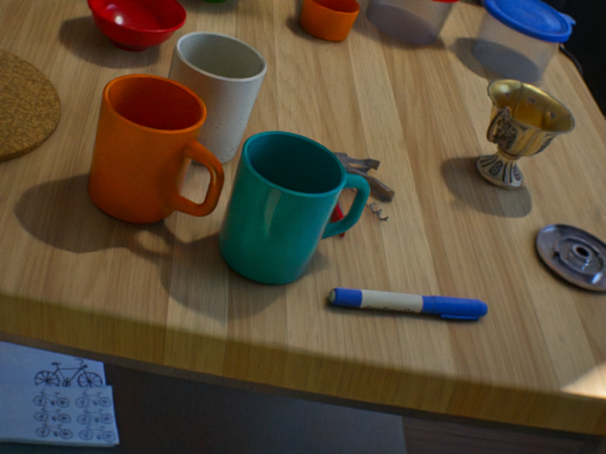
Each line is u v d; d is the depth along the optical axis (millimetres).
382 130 996
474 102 1106
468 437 1856
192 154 736
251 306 726
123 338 695
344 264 797
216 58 882
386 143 976
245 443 1390
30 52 942
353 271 792
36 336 695
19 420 1296
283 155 771
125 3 1029
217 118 829
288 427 1437
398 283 794
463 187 945
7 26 972
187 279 732
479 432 1873
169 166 740
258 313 721
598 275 867
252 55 865
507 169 965
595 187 1018
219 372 713
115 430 1326
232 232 740
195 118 771
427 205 902
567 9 3047
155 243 757
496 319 787
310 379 717
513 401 734
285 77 1034
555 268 857
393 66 1126
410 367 715
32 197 762
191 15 1098
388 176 926
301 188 781
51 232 734
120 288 704
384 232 849
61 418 1321
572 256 881
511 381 728
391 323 750
